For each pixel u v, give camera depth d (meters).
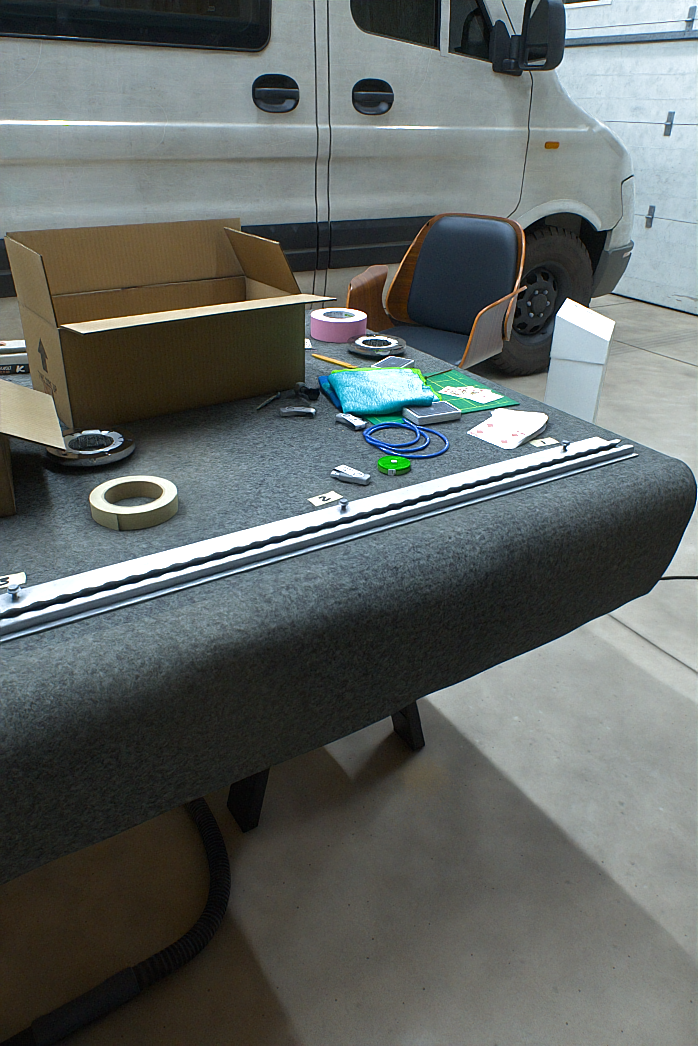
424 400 1.332
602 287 4.238
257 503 1.040
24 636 0.770
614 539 1.109
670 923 1.369
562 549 1.052
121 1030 1.189
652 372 4.279
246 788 1.500
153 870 1.437
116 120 2.576
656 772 1.682
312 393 1.394
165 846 1.484
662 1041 1.195
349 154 3.049
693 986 1.271
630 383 4.095
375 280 2.948
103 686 0.739
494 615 1.017
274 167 2.925
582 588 1.122
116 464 1.139
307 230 3.086
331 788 1.620
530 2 3.097
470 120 3.279
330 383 1.406
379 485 1.099
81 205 2.632
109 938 1.318
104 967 1.274
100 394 1.235
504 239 2.864
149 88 2.591
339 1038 1.187
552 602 1.093
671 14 5.136
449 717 1.817
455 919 1.366
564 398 3.044
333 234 3.146
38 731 0.711
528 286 3.925
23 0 2.333
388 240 3.295
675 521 1.181
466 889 1.419
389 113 3.075
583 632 2.127
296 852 1.479
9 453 1.111
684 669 1.997
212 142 2.757
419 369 1.588
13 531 0.956
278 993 1.244
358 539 0.961
